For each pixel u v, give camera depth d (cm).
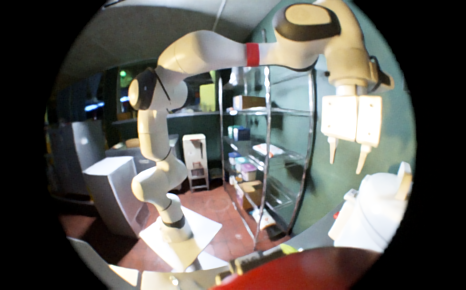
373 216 10.5
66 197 73.2
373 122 9.8
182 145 246.6
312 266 6.5
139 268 58.0
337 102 15.5
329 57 13.1
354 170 49.2
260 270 7.8
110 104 173.4
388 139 27.9
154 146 36.5
